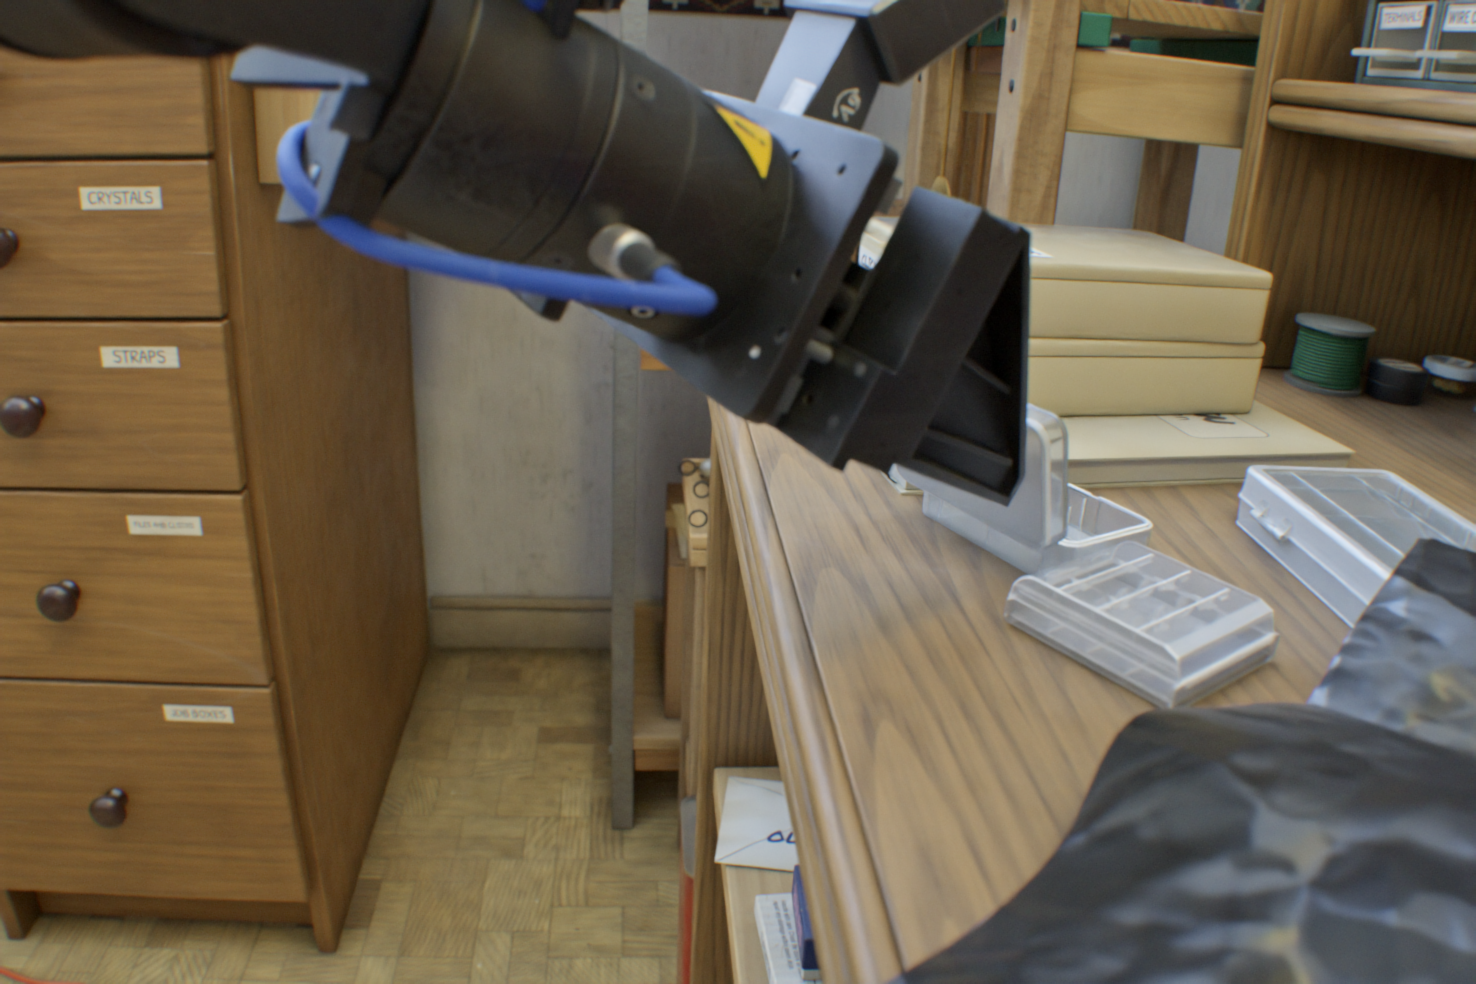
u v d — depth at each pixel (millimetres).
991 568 388
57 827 933
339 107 191
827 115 277
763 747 766
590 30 235
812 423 264
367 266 1178
